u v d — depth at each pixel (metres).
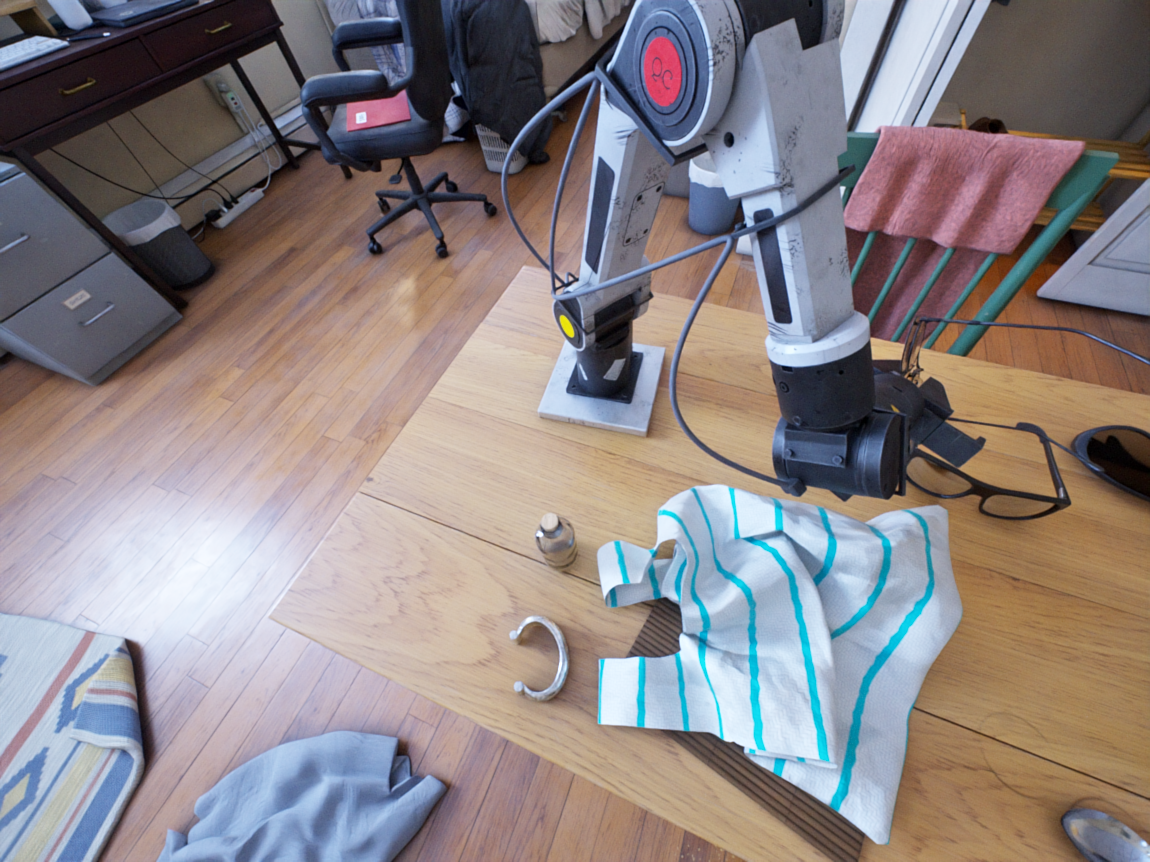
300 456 1.454
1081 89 1.715
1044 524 0.471
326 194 2.394
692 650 0.390
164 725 1.047
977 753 0.368
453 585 0.468
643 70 0.216
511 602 0.455
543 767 0.966
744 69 0.194
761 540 0.420
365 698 1.057
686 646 0.398
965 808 0.350
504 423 0.581
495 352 0.654
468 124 2.579
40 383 1.703
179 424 1.555
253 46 1.887
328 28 2.629
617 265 0.396
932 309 0.897
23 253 1.413
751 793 0.359
